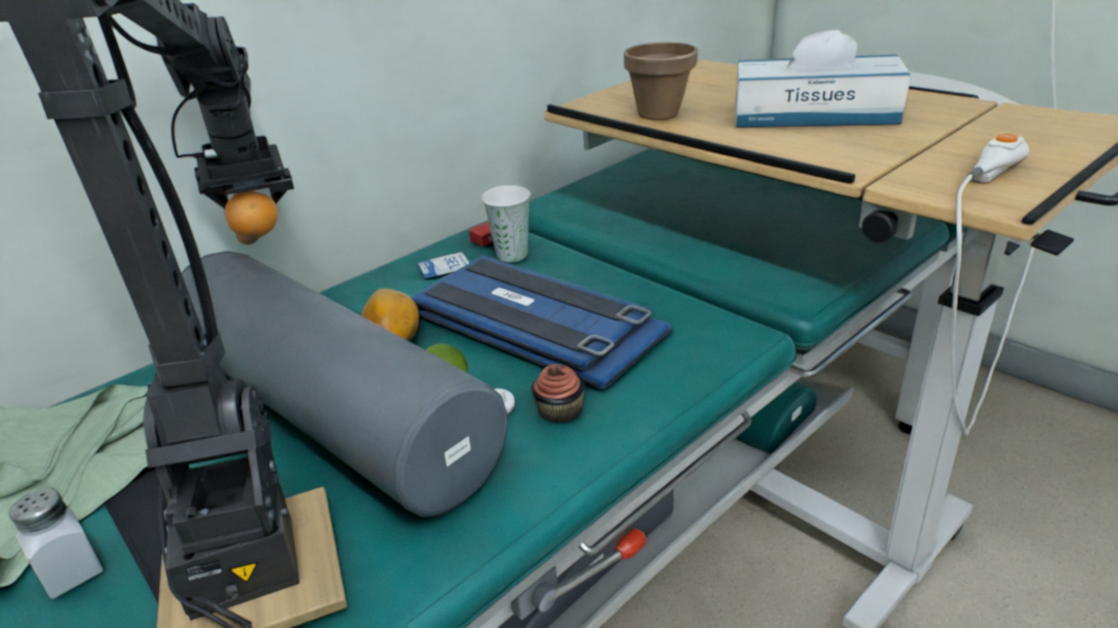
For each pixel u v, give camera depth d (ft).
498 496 2.781
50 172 3.449
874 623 4.307
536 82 5.149
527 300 3.717
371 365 2.682
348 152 4.376
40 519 2.437
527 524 2.665
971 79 5.847
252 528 2.314
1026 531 5.156
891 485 5.557
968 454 5.770
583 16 5.239
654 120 4.130
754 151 3.533
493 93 4.934
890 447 5.880
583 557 3.900
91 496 2.926
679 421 3.087
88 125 1.829
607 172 5.338
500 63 4.893
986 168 3.115
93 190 1.904
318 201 4.353
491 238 4.488
